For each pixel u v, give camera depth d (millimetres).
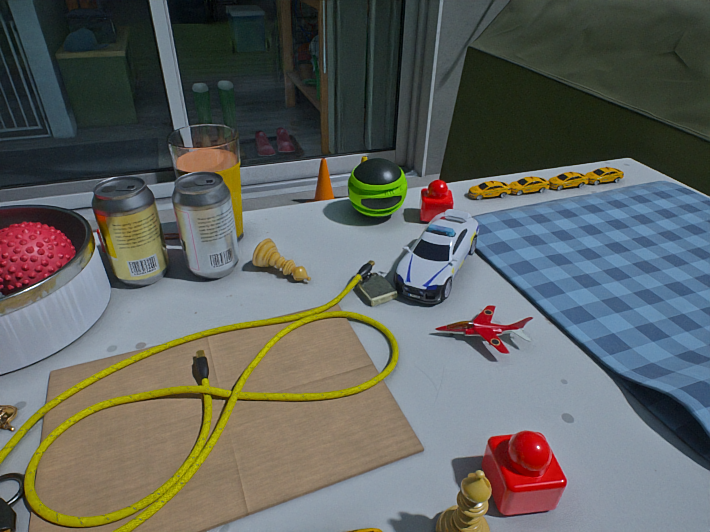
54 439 409
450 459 408
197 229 559
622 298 584
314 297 584
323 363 490
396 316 558
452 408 452
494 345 501
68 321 498
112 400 439
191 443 411
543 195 824
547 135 1257
